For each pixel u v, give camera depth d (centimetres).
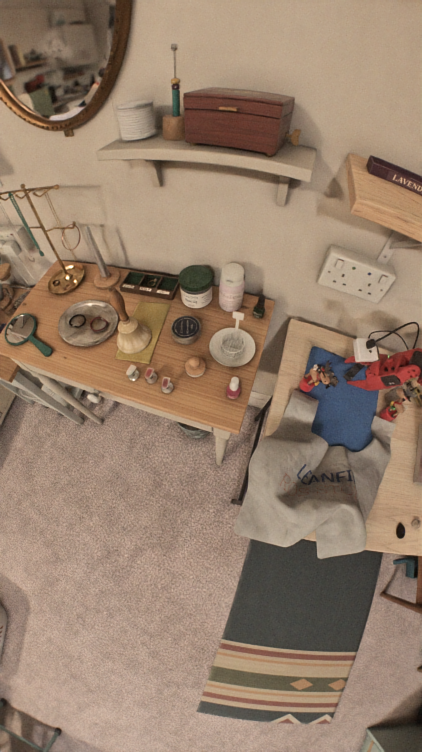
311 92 23.6
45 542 98.8
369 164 26.3
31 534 99.4
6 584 86.4
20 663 68.6
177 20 16.6
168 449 121.9
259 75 23.0
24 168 42.4
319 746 57.3
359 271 46.6
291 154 28.8
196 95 21.6
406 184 25.2
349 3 11.3
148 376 51.2
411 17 10.3
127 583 95.2
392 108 21.4
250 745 59.4
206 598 94.7
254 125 23.8
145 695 70.8
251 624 89.7
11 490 107.1
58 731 52.9
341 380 59.0
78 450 118.8
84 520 105.4
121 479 114.7
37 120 30.3
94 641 81.1
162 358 56.3
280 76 22.5
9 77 21.5
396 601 82.0
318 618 90.5
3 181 45.7
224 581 98.3
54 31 16.0
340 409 56.0
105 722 60.8
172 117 27.1
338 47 16.6
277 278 60.1
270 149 26.1
